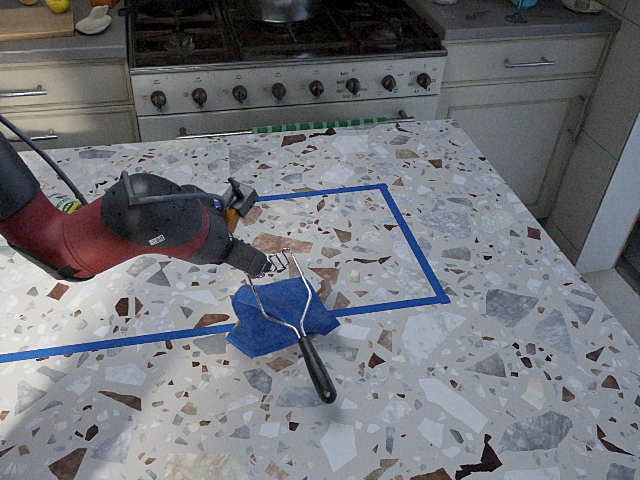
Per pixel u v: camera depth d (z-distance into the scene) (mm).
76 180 1450
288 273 1238
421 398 1021
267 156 1570
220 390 1014
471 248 1326
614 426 997
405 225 1377
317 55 1751
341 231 1350
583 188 2228
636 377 1076
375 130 1699
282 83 1749
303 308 1120
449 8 1956
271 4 1755
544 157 2249
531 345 1122
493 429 981
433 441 960
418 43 1854
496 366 1080
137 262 1242
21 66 1605
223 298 1176
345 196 1452
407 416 992
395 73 1817
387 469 919
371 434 964
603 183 2121
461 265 1282
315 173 1521
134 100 1676
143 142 1594
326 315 1086
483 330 1144
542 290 1235
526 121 2124
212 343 1090
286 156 1575
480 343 1119
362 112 1868
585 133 2182
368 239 1333
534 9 1986
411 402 1013
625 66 1956
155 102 1665
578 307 1203
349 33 1889
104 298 1161
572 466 938
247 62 1681
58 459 907
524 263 1297
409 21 1877
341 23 1950
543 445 964
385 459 932
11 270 1207
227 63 1669
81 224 753
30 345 1067
